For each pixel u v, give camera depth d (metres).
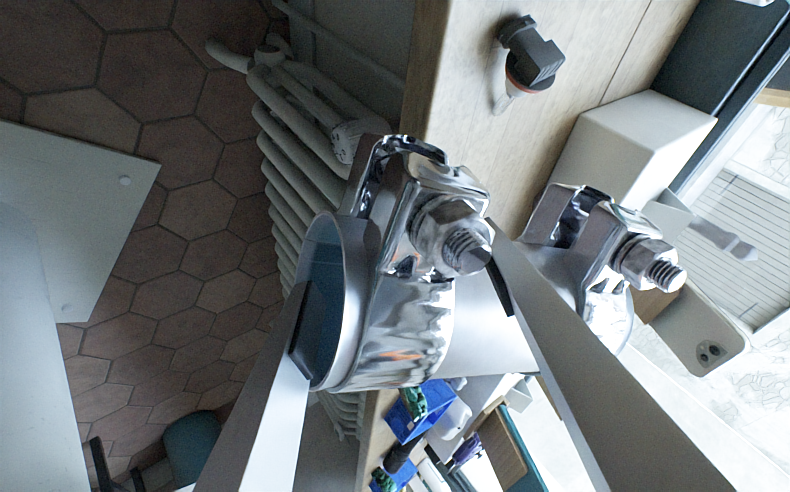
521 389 0.785
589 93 0.338
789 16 0.332
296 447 0.087
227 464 0.072
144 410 1.236
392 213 0.093
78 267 0.802
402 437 0.577
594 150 0.351
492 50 0.226
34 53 0.573
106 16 0.596
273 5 0.731
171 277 0.978
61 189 0.694
